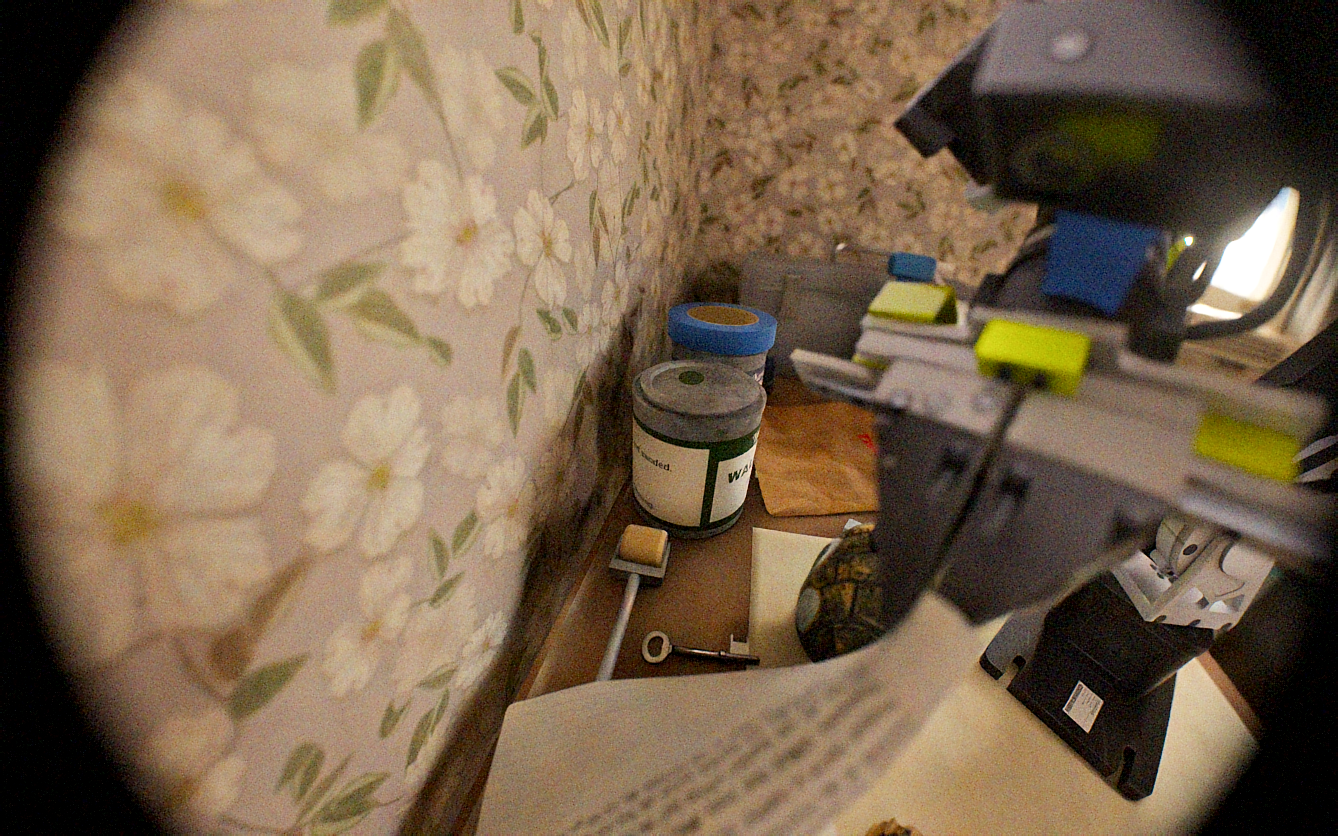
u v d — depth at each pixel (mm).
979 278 716
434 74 117
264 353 84
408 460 146
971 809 133
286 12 62
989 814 129
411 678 149
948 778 149
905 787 148
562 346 276
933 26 528
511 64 156
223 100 57
